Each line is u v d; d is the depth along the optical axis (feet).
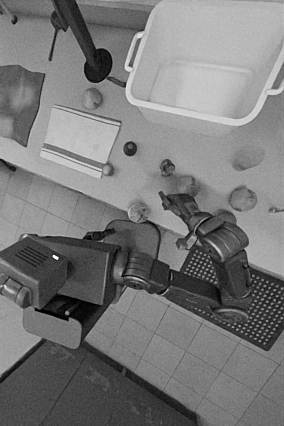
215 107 2.076
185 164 2.230
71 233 6.130
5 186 6.820
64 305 1.863
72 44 2.541
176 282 1.778
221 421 5.159
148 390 5.752
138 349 5.741
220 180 2.131
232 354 4.931
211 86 2.071
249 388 4.873
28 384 4.260
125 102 2.387
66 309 1.791
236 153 2.062
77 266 1.807
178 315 5.281
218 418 5.177
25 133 2.885
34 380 4.391
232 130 1.908
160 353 5.535
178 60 2.140
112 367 6.074
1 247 7.128
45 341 5.998
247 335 4.762
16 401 3.869
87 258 1.766
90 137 2.553
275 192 1.983
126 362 5.904
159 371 5.591
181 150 2.231
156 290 1.795
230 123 1.619
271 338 4.604
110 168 2.385
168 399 5.578
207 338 5.090
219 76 2.040
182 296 1.814
